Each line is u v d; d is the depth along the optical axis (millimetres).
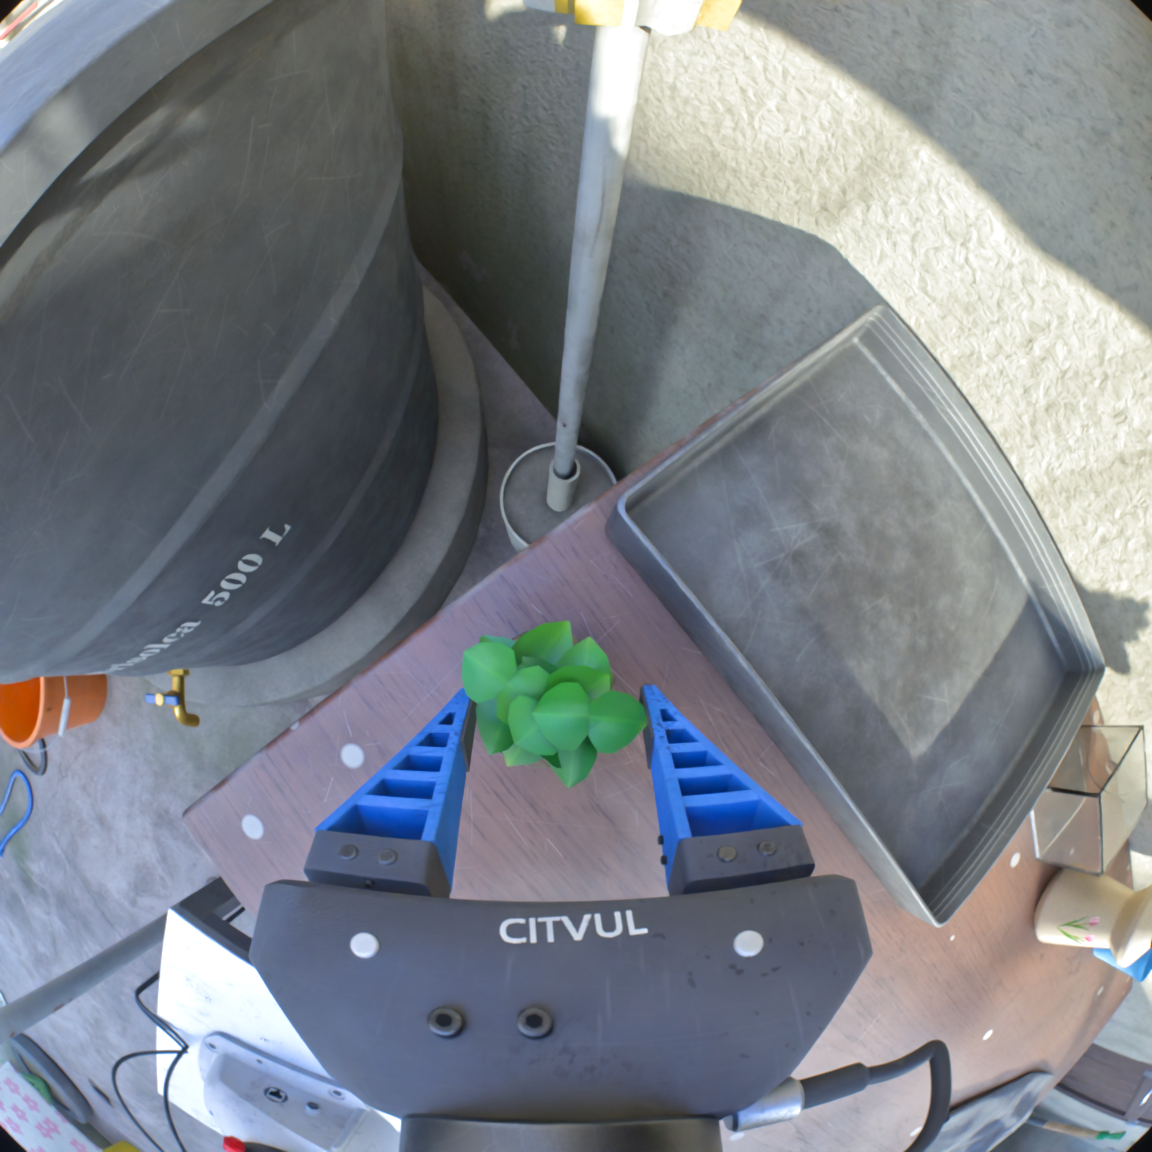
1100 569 257
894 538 291
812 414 299
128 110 86
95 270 134
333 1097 287
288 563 527
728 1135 220
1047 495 279
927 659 281
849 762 268
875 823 264
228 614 496
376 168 330
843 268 326
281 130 188
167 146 125
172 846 915
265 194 211
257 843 239
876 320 285
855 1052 237
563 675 158
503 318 987
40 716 675
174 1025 287
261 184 202
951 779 271
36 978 699
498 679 162
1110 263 139
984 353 267
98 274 137
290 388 344
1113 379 182
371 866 107
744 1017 70
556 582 275
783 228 345
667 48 272
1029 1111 184
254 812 242
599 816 258
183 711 672
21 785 864
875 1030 241
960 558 294
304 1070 297
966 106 149
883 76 176
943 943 255
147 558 306
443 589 995
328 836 113
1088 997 243
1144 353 150
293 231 256
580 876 252
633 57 178
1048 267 182
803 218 321
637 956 84
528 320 895
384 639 863
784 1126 222
